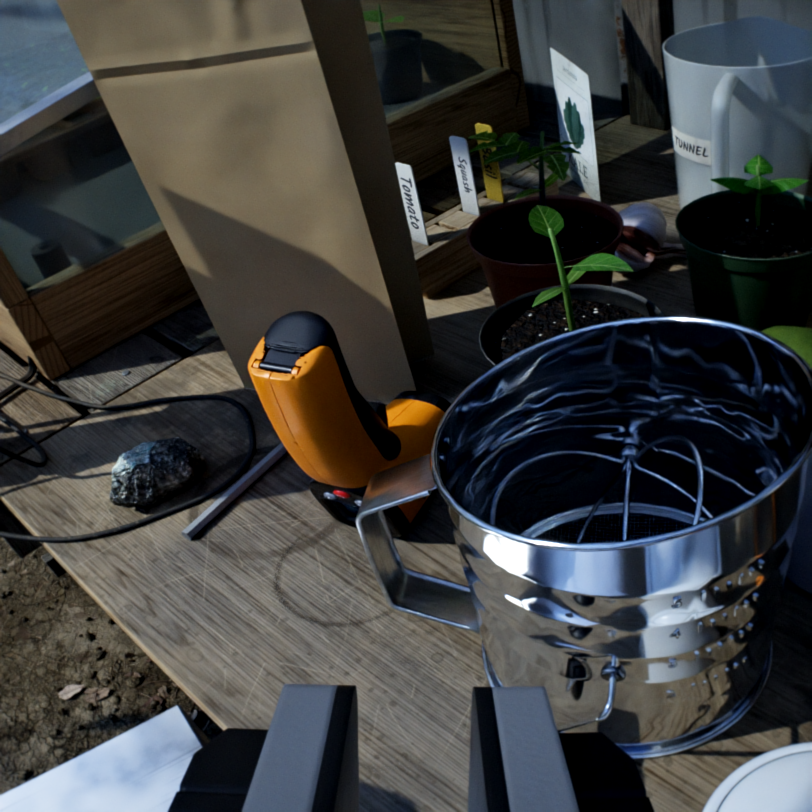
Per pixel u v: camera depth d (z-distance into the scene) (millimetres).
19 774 1180
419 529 474
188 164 462
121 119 450
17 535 516
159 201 489
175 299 691
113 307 657
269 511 503
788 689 361
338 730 76
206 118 436
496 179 664
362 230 466
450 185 798
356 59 458
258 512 504
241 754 78
